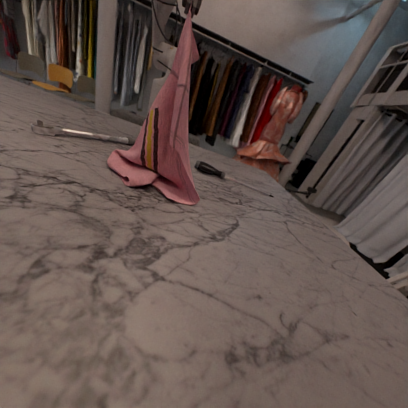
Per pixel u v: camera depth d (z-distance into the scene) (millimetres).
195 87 3991
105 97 3044
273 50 4056
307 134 3406
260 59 4002
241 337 174
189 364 141
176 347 148
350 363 190
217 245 285
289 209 581
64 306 146
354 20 3814
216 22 3807
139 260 209
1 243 171
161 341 148
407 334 260
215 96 4293
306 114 4744
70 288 159
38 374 111
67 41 3806
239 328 181
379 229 2679
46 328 130
